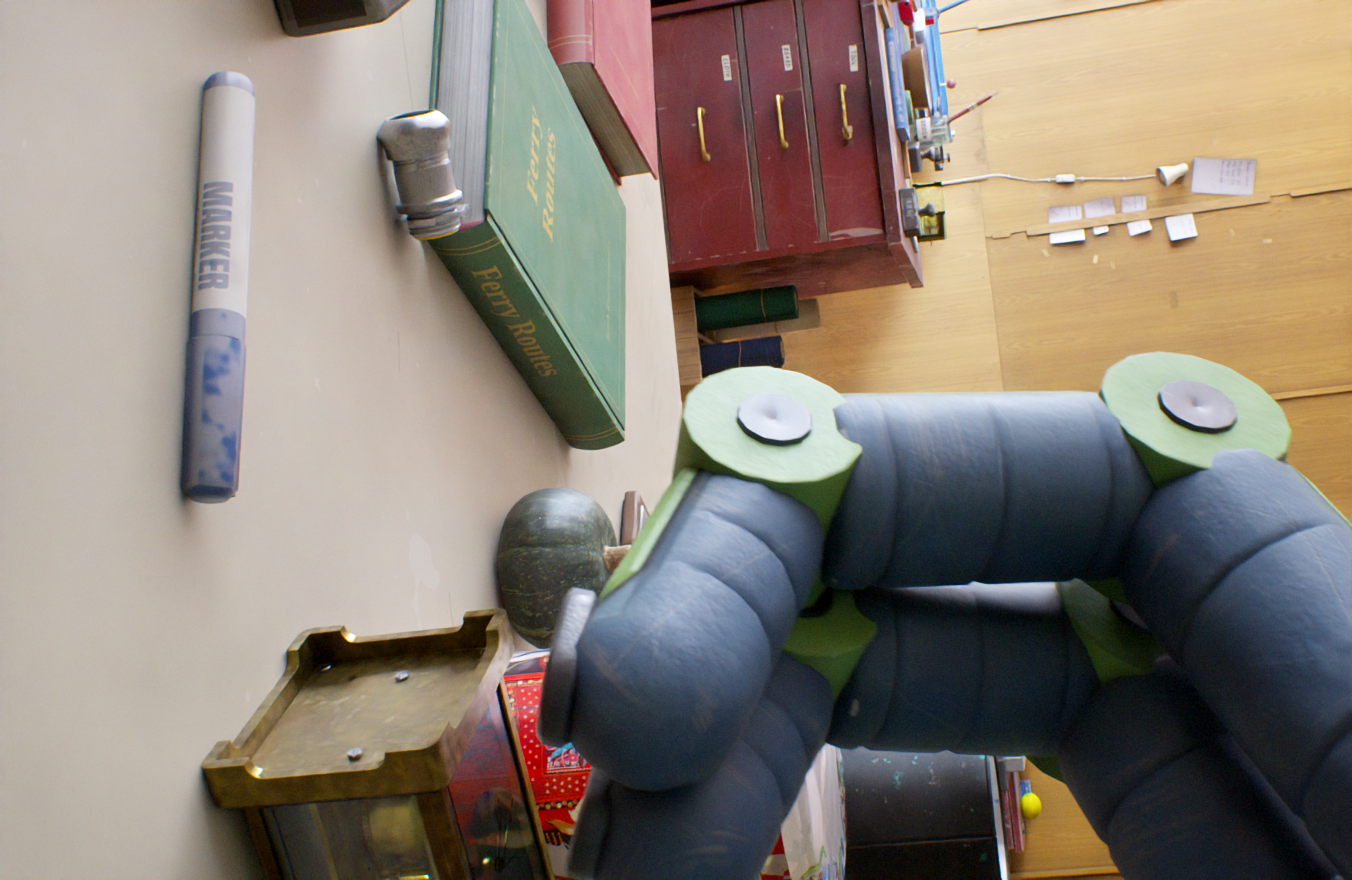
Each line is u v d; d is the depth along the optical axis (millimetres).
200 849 463
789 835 550
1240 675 125
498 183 705
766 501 125
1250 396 141
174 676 460
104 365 444
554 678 112
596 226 861
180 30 508
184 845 455
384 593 610
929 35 5976
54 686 405
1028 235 6304
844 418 132
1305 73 6139
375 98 660
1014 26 6376
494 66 721
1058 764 149
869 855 778
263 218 549
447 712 493
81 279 438
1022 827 5819
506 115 728
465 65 730
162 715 452
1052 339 6267
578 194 833
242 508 511
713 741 113
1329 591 123
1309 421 6054
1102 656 142
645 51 1054
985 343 6309
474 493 719
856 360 6376
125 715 434
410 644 532
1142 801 135
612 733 111
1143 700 139
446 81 728
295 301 565
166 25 500
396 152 649
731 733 114
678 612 114
